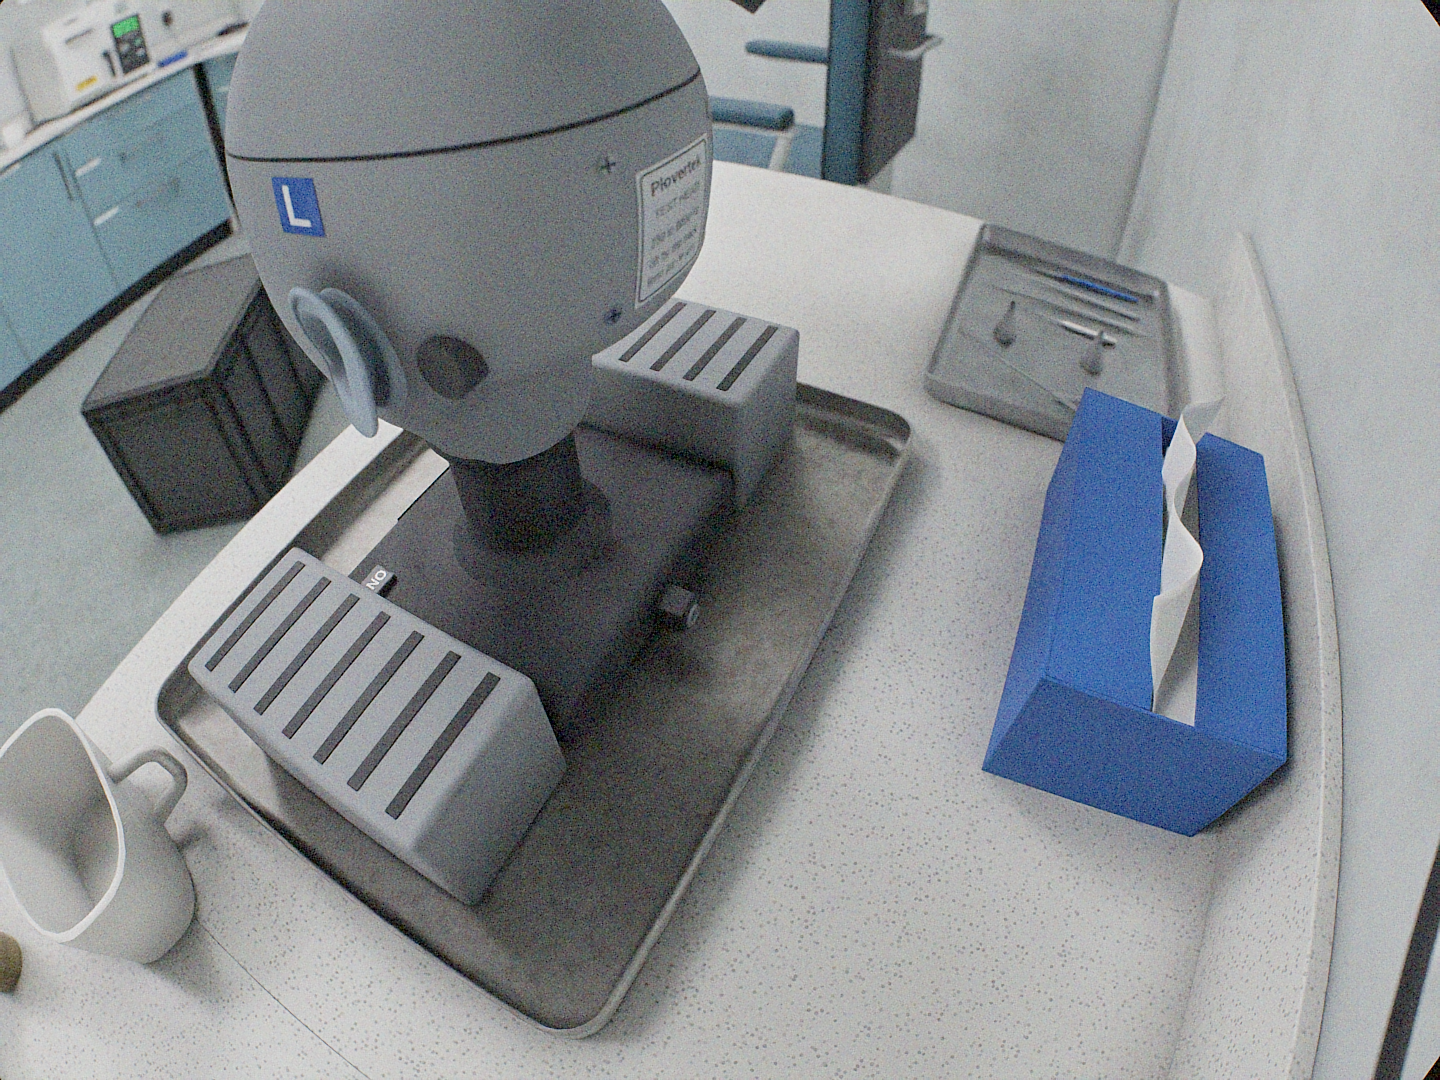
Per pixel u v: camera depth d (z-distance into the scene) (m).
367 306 0.205
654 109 0.185
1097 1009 0.252
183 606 0.401
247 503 1.558
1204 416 0.330
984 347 0.515
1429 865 0.148
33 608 1.397
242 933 0.274
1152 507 0.331
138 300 2.475
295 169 0.178
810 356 0.551
